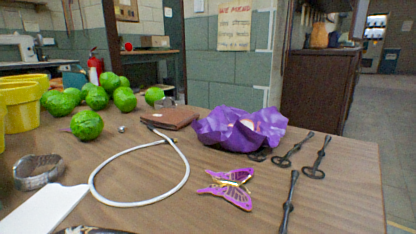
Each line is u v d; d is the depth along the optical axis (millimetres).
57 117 534
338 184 269
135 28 3484
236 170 290
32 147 376
